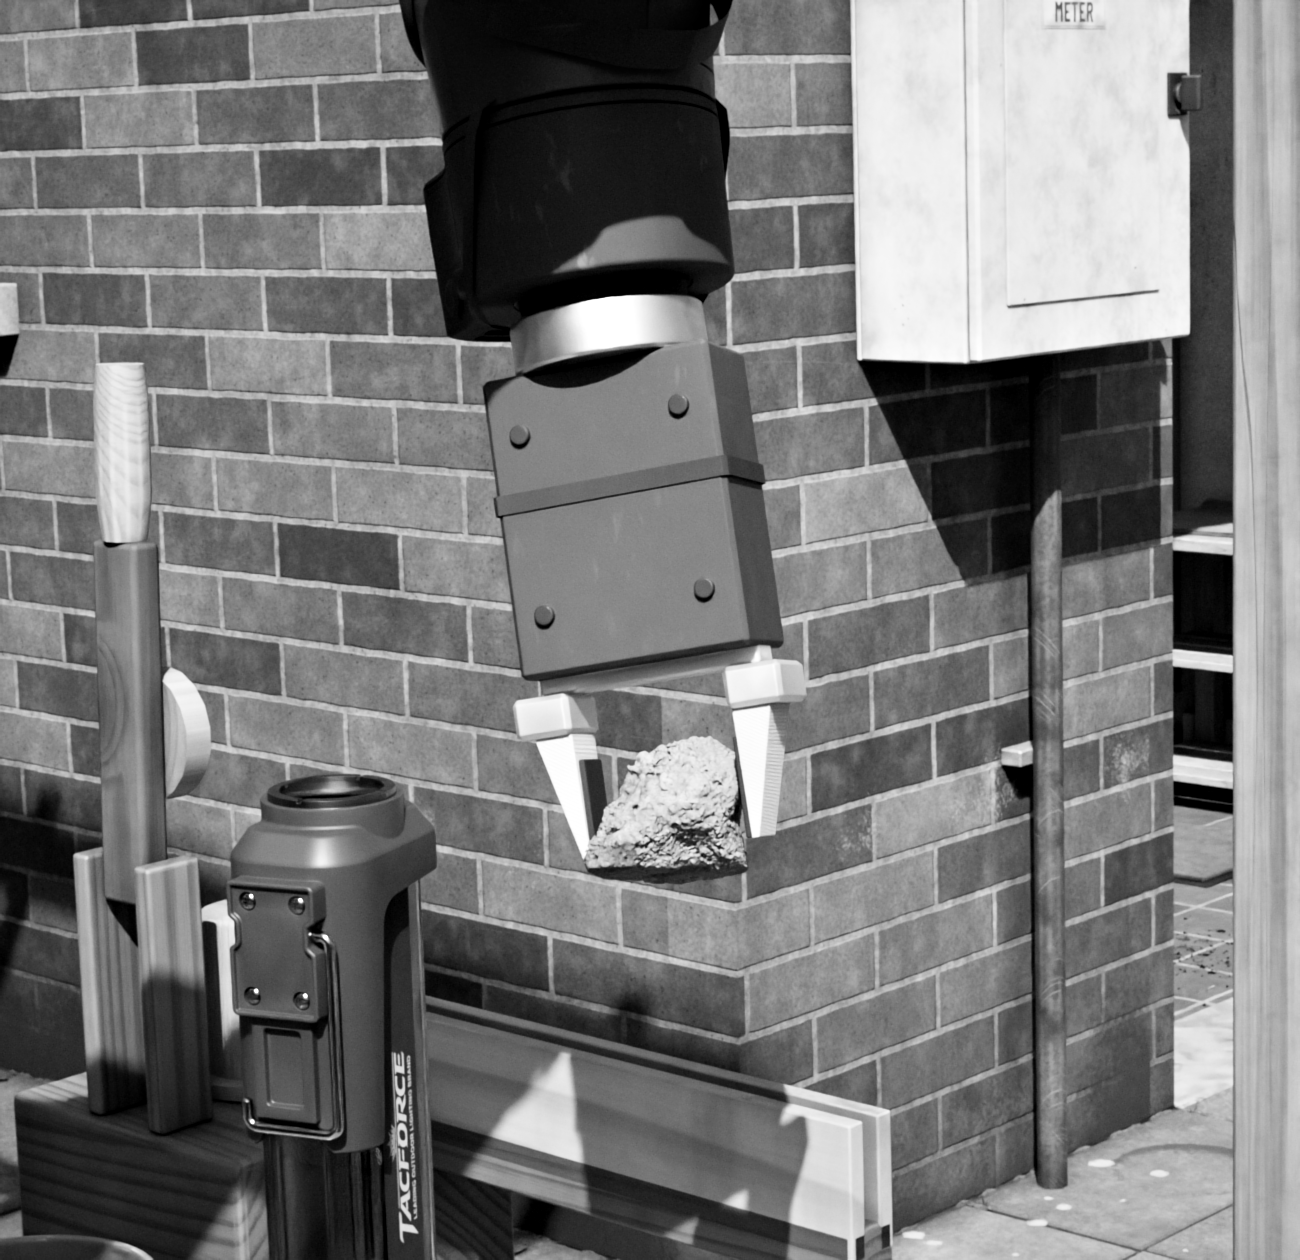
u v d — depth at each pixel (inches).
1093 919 149.42
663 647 34.55
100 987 48.95
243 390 146.96
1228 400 230.69
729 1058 130.92
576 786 35.25
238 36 143.62
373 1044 31.12
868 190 130.48
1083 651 146.79
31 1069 167.21
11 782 164.89
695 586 34.37
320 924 30.70
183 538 151.73
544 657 35.04
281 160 142.75
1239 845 45.42
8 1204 147.22
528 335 34.98
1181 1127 153.10
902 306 130.09
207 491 149.92
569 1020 137.43
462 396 136.58
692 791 34.55
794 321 128.96
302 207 142.19
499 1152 47.88
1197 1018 170.86
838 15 129.34
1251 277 43.94
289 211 142.86
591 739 35.84
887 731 136.09
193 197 147.53
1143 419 148.84
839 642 133.05
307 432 144.17
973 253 127.21
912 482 135.86
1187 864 204.67
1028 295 129.68
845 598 133.09
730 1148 44.41
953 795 140.12
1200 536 216.31
